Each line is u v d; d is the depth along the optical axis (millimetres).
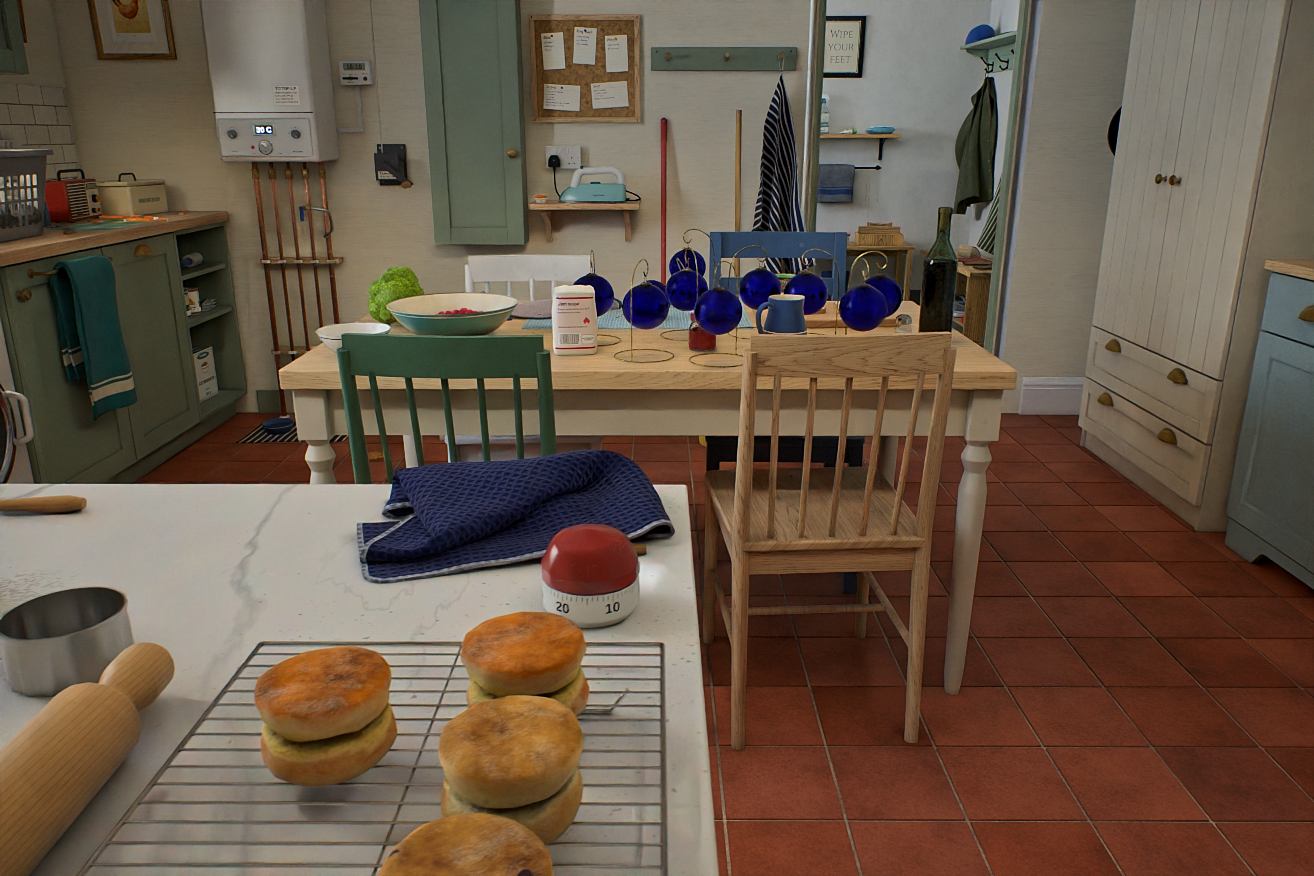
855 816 1808
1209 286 2992
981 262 5878
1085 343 4307
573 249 4196
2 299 2774
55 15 3927
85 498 881
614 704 532
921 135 6528
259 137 3788
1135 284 3455
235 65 3718
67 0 3910
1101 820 1800
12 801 417
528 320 2452
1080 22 3913
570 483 843
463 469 848
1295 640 2434
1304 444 2627
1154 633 2468
